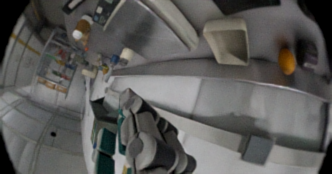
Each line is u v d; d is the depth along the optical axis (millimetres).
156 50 338
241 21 151
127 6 157
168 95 529
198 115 394
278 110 199
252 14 126
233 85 332
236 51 278
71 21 284
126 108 56
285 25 78
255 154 178
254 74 258
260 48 205
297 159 76
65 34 1625
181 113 448
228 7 141
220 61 318
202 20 222
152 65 651
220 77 341
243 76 284
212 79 396
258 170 183
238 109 299
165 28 214
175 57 496
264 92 247
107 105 1137
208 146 329
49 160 1936
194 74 420
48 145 2521
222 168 267
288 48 122
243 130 268
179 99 477
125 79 967
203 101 397
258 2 83
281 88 189
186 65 463
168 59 543
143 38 282
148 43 305
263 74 235
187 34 239
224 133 271
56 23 1212
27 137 1364
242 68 291
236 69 306
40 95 4994
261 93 254
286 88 171
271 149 156
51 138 3274
